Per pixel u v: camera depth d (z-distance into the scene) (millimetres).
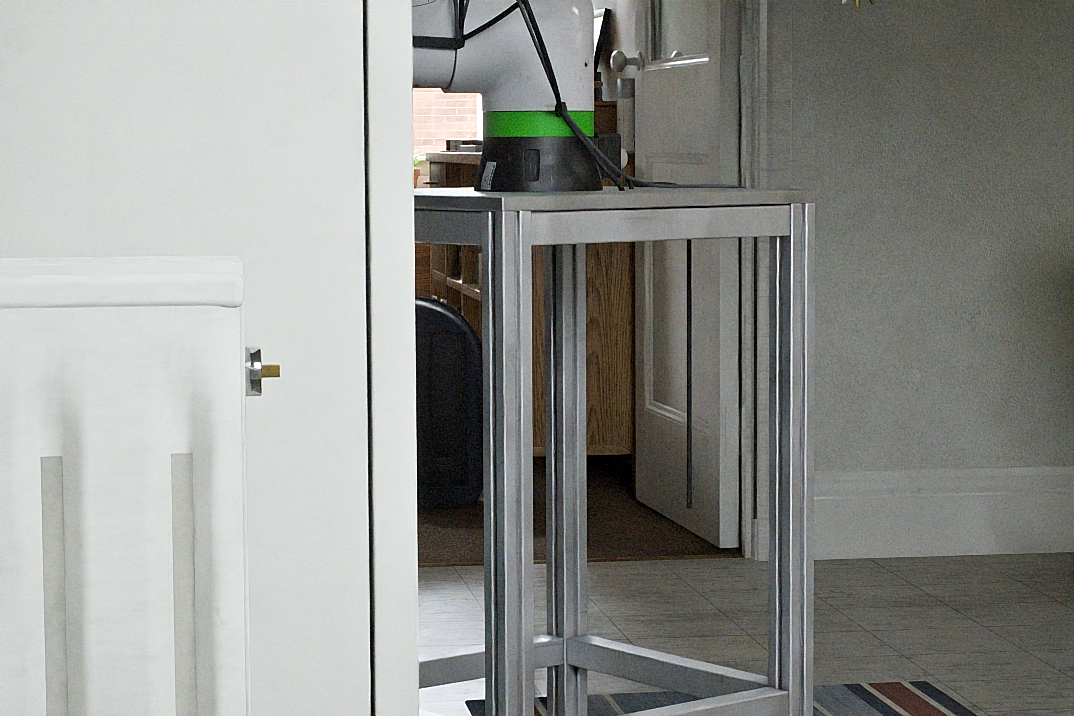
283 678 1126
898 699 3614
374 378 1122
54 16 1086
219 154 1102
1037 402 4903
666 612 4312
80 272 961
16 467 962
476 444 5511
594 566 4784
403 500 1129
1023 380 4895
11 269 958
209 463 973
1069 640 4051
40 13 1086
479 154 5858
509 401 2735
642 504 5601
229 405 973
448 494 5482
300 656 1126
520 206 2728
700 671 3162
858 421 4854
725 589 4530
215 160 1102
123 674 975
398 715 1137
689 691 3181
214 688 980
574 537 3377
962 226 4851
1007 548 4896
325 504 1122
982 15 4821
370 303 1120
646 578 4649
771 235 2969
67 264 961
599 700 3618
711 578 4645
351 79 1107
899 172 4823
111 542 970
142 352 965
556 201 2758
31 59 1087
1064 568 4731
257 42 1100
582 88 2989
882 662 3889
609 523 5325
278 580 1121
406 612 1133
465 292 6293
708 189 3048
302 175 1108
